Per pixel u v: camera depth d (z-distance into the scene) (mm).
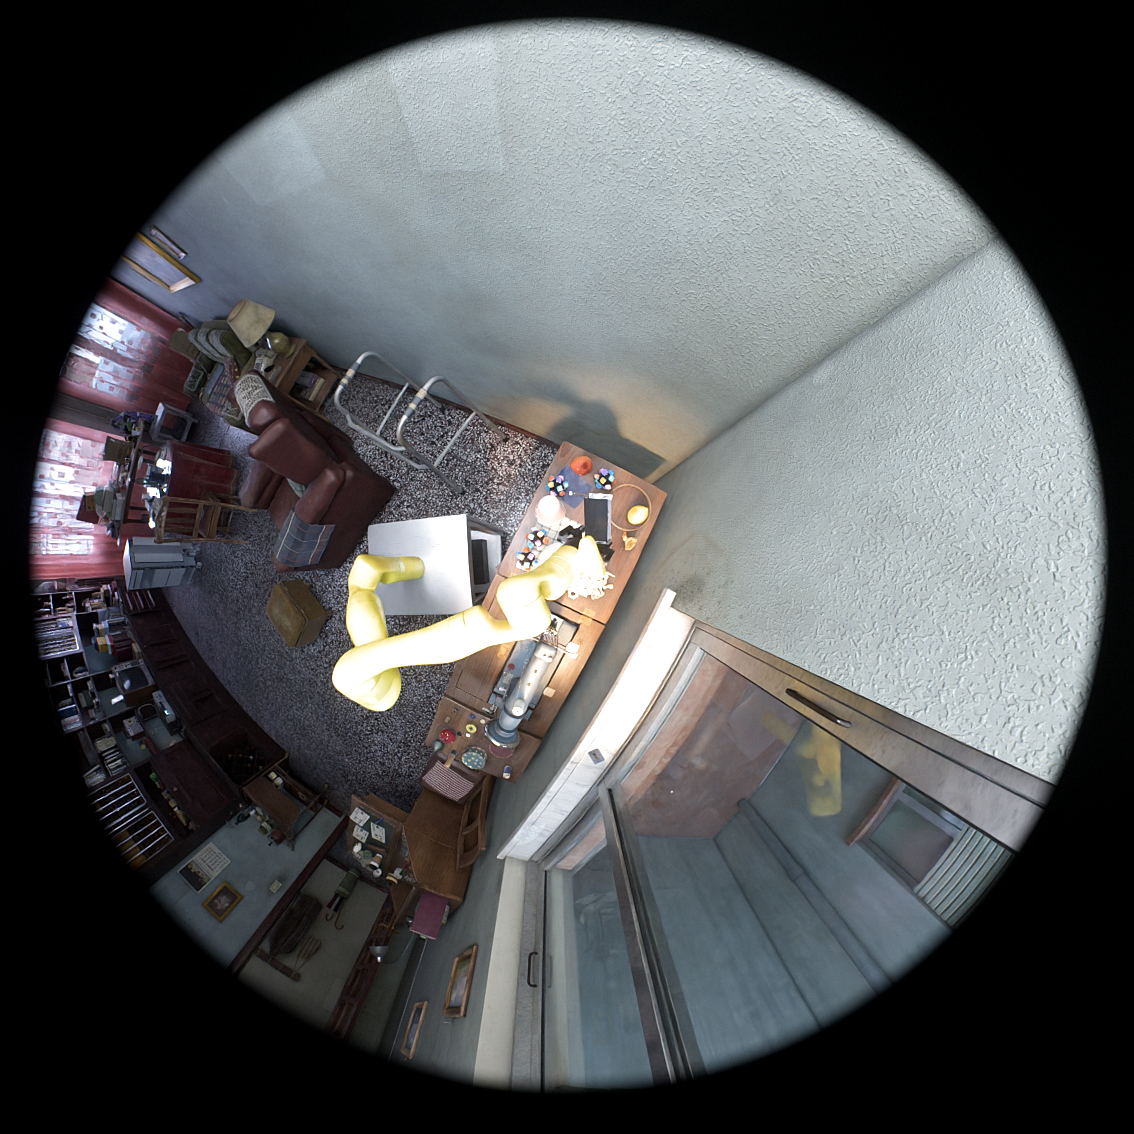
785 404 445
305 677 1580
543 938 324
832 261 158
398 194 232
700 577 567
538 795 744
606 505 610
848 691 205
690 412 764
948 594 95
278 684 1560
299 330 962
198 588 1477
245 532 1531
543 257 405
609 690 733
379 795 1614
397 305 682
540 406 1200
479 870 740
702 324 436
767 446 480
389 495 1532
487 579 1458
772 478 432
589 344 668
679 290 379
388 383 1554
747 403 588
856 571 205
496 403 1353
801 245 168
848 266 147
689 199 187
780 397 471
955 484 98
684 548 719
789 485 375
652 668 641
